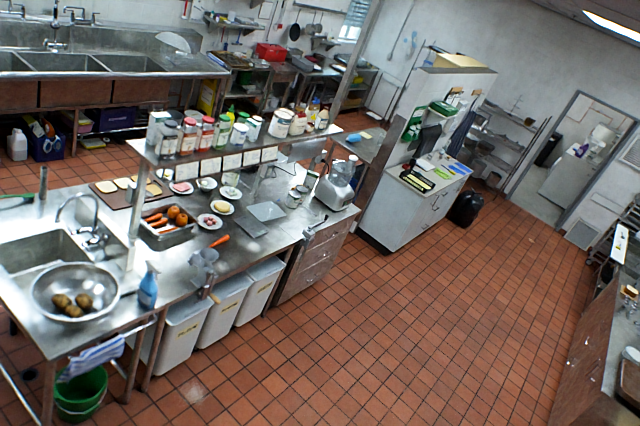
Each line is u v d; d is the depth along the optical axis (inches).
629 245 236.14
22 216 98.37
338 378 138.67
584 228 295.88
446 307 189.23
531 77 293.66
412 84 176.34
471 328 183.68
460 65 212.52
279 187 148.51
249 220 126.21
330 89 321.62
